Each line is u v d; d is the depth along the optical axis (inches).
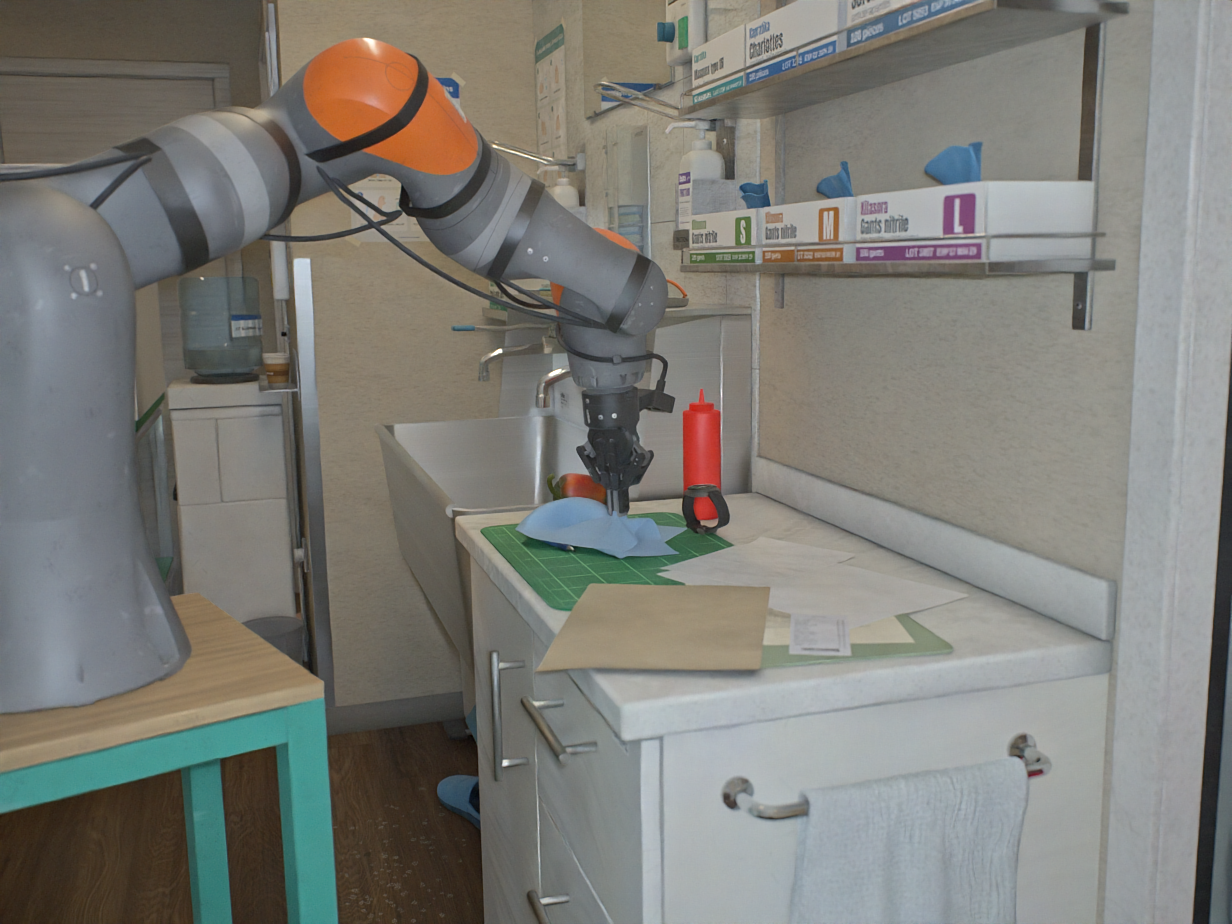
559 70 115.89
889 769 44.25
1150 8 42.26
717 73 66.40
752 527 66.71
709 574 56.17
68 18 169.21
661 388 64.62
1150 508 43.11
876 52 49.58
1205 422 41.91
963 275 54.22
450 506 73.43
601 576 56.43
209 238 45.59
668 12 83.16
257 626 137.00
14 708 39.53
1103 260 44.09
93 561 41.23
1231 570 43.59
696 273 84.99
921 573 56.36
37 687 39.79
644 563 58.72
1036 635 46.86
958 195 44.74
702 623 48.63
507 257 55.43
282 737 41.83
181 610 51.48
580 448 64.21
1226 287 41.28
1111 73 44.33
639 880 42.34
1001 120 50.81
